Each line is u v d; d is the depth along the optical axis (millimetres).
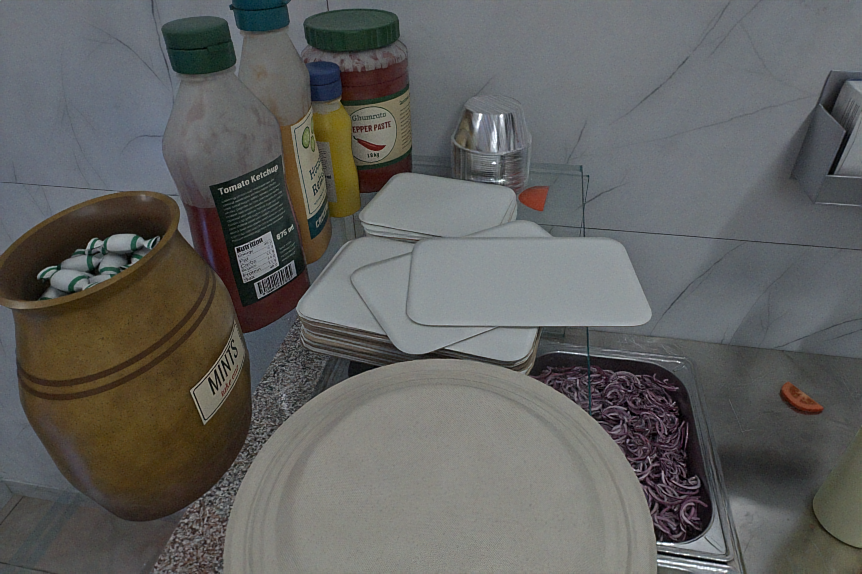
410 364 407
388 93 655
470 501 302
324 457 325
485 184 669
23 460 1624
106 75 845
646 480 749
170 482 349
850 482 626
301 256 527
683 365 885
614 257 531
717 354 905
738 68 684
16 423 1506
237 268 473
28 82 876
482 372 400
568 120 759
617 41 691
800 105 696
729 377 866
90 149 930
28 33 827
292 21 748
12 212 1048
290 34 759
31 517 1689
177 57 391
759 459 751
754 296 868
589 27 688
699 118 727
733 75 690
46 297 306
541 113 760
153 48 806
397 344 445
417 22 720
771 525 678
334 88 594
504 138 663
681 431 840
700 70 693
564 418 366
